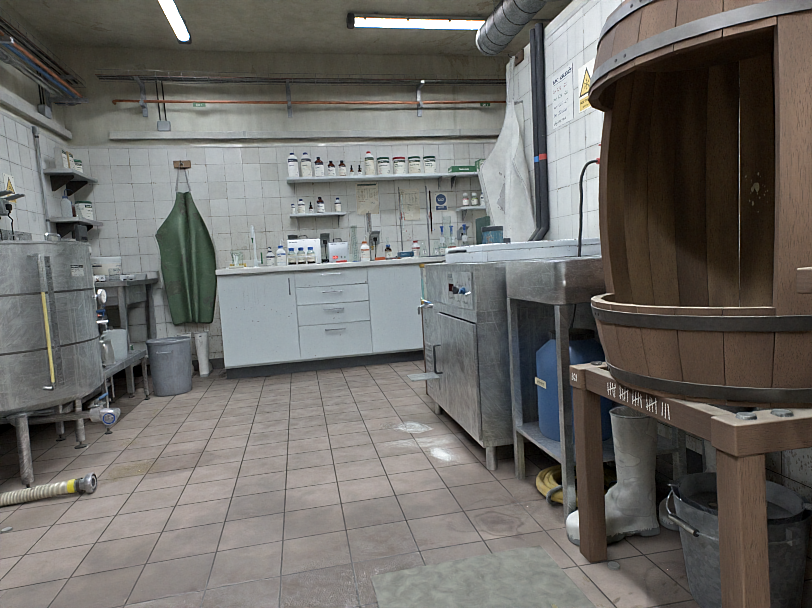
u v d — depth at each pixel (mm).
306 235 5079
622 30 1194
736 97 1518
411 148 5222
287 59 4948
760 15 994
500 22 3545
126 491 2301
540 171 3061
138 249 4801
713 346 1085
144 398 3995
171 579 1623
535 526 1788
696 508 1322
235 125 4896
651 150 1583
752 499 1010
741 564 1017
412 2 4126
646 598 1405
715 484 1480
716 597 1311
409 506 1982
